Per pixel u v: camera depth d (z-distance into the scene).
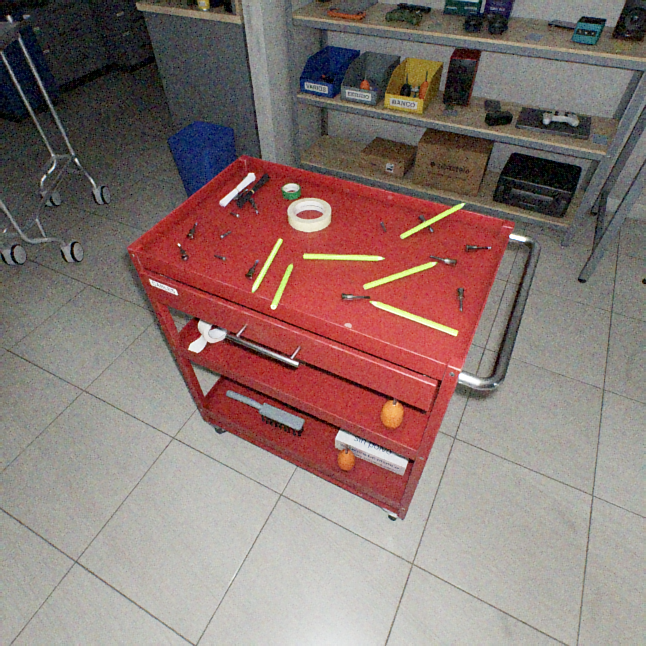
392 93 2.267
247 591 1.254
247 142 2.514
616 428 1.566
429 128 2.366
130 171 2.841
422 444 0.925
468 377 0.722
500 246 0.960
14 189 2.722
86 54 3.730
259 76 2.182
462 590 1.246
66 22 3.501
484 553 1.306
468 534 1.342
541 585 1.248
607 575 1.261
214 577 1.279
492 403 1.644
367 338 0.764
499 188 2.249
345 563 1.296
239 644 1.172
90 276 2.168
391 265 0.926
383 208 1.066
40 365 1.807
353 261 0.938
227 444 1.556
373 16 2.045
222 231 1.018
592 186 1.987
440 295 0.864
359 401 1.082
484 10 1.960
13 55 3.119
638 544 1.314
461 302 0.837
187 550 1.329
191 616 1.217
